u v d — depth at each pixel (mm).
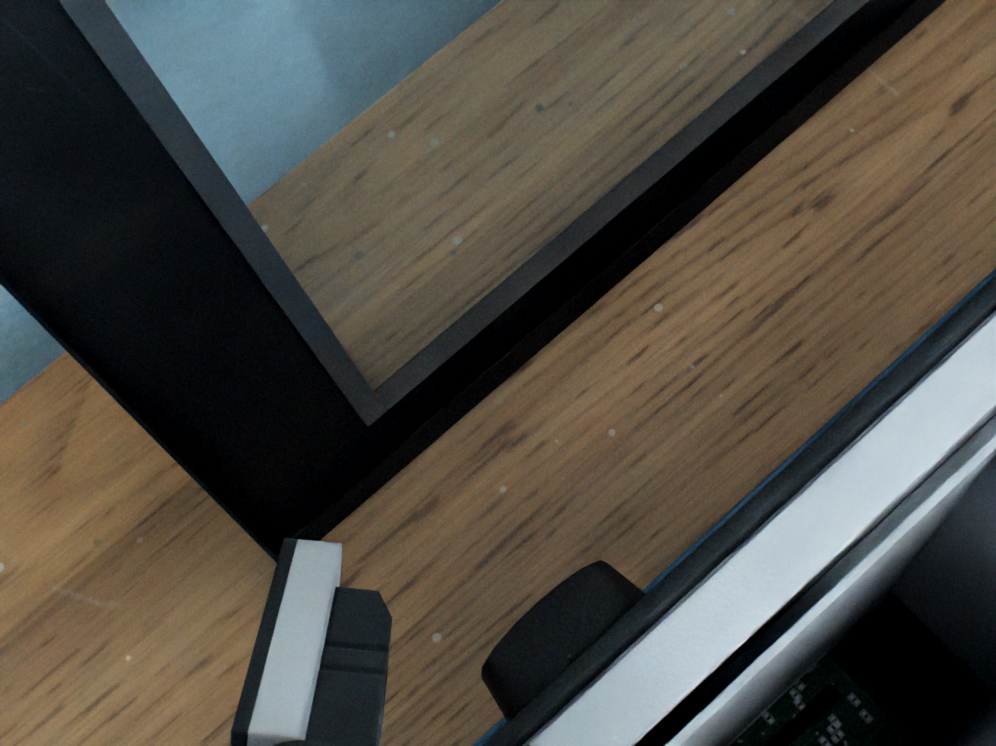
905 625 384
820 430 434
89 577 442
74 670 433
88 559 445
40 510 452
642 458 439
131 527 447
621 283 459
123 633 435
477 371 447
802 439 436
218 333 367
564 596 239
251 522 420
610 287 456
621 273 456
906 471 234
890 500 233
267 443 404
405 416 437
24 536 449
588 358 452
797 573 230
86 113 304
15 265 315
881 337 445
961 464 403
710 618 229
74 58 294
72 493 453
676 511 432
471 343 436
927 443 236
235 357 376
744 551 233
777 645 241
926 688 378
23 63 288
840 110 473
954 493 263
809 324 448
